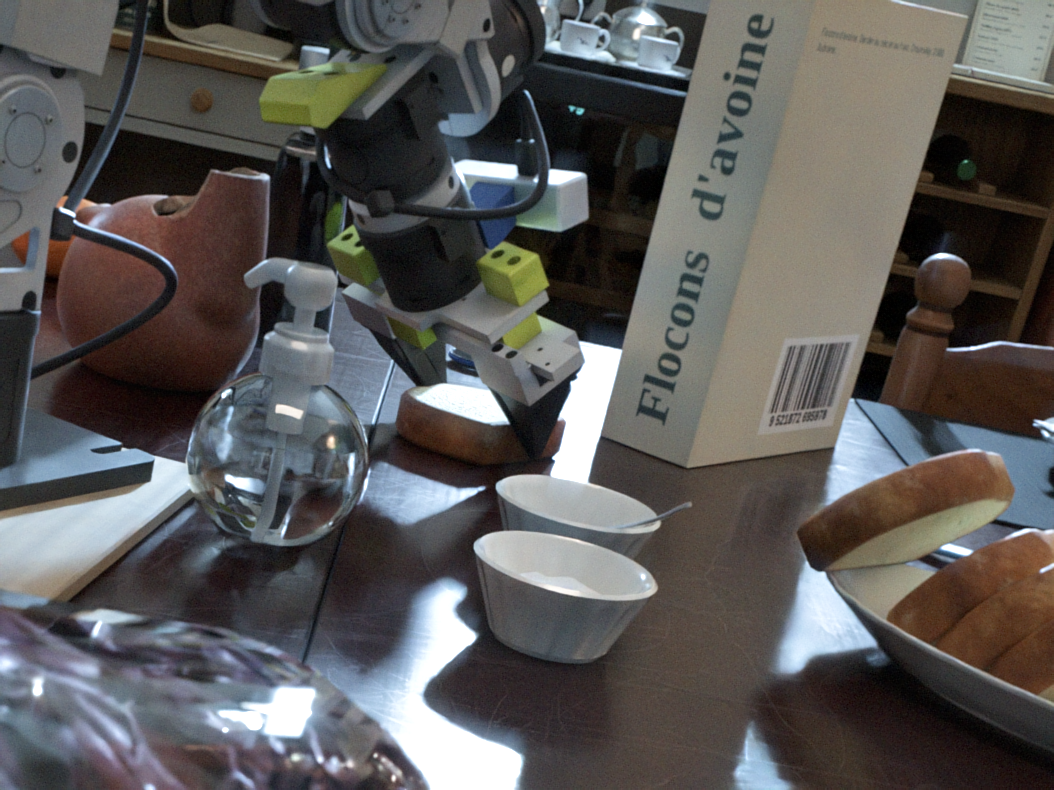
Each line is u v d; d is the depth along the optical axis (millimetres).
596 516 929
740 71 1079
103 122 3303
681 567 960
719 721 771
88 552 784
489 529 957
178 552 836
